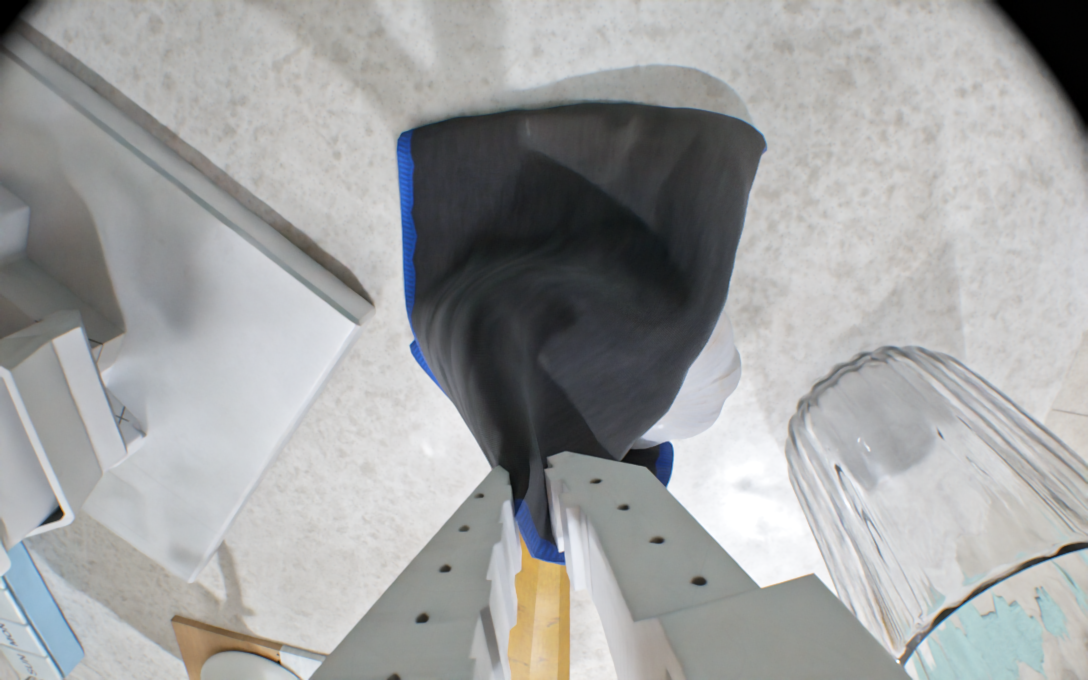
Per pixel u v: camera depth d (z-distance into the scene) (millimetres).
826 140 142
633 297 134
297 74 153
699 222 130
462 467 213
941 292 156
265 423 196
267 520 243
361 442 214
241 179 171
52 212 167
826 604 51
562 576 210
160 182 158
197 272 171
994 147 134
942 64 127
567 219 154
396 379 198
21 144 156
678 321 129
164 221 164
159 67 156
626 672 76
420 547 237
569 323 127
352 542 241
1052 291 149
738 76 138
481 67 146
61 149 156
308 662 283
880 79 132
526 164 151
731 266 130
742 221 129
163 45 152
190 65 155
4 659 354
